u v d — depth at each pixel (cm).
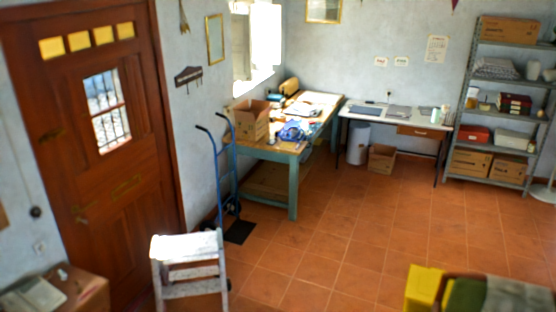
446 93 430.8
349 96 478.4
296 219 374.0
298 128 354.2
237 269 314.0
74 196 217.0
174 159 299.0
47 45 186.3
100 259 246.9
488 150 413.7
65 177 208.8
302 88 499.5
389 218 374.6
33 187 191.2
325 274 308.1
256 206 394.7
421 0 400.0
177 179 308.1
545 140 370.5
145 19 243.8
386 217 376.1
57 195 204.2
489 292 182.3
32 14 171.5
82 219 225.7
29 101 179.0
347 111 436.9
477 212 381.7
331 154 501.2
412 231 356.4
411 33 418.4
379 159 447.3
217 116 353.3
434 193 414.3
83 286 196.9
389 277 304.7
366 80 461.1
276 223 368.5
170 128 286.8
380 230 358.1
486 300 181.4
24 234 190.7
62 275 199.4
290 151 332.4
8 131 173.3
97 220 237.2
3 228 176.6
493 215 376.5
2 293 183.7
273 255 328.4
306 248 336.2
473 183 431.8
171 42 272.2
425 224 365.6
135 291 286.8
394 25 421.9
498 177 412.8
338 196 410.6
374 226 363.5
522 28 340.7
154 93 265.0
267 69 459.1
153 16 248.0
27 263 195.0
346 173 455.3
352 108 439.0
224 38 339.9
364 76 460.0
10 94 170.9
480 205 392.6
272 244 341.1
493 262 317.0
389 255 327.5
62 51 195.1
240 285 298.5
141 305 282.2
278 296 288.4
